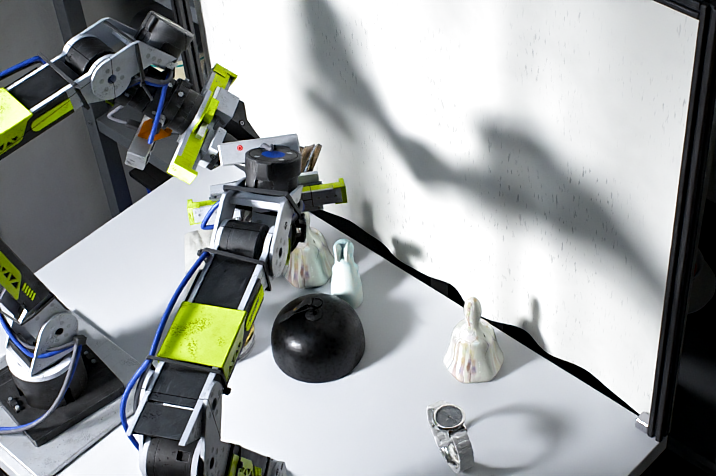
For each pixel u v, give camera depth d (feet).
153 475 4.514
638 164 5.222
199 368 4.495
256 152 5.085
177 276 6.838
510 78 5.413
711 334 6.801
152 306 6.708
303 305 6.253
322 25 6.142
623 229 5.500
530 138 5.587
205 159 5.700
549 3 5.056
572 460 5.925
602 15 4.883
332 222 7.946
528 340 6.849
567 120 5.343
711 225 7.320
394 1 5.696
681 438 6.381
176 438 4.330
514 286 6.276
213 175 7.339
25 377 6.048
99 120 8.720
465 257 6.395
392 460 5.985
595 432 6.020
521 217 5.939
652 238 5.395
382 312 6.585
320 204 5.434
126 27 5.635
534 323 6.335
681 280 5.240
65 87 5.348
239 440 6.112
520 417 6.102
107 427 6.170
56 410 6.192
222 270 4.814
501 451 5.982
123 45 8.989
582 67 5.111
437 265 6.641
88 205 9.431
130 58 5.443
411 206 6.466
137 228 7.094
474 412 6.137
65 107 5.361
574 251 5.785
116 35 5.581
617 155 5.265
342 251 6.420
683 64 4.764
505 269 6.213
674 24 4.693
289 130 6.840
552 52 5.198
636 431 6.010
